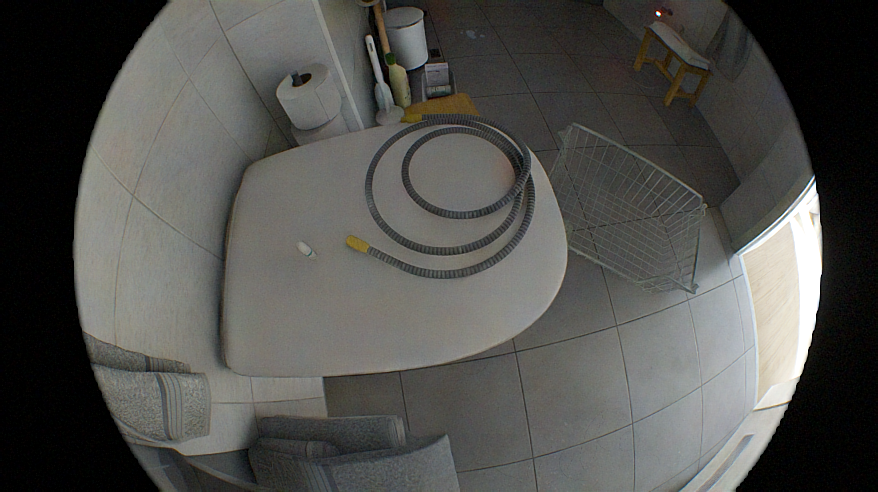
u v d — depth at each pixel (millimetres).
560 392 728
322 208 430
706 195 911
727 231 850
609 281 826
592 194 931
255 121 600
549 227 402
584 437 673
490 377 758
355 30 800
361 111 816
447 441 474
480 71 1176
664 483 555
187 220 364
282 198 443
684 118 1066
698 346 720
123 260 205
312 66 520
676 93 1007
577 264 852
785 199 447
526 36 1289
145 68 178
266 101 632
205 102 393
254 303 383
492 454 680
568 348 769
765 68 381
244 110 545
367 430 408
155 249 280
